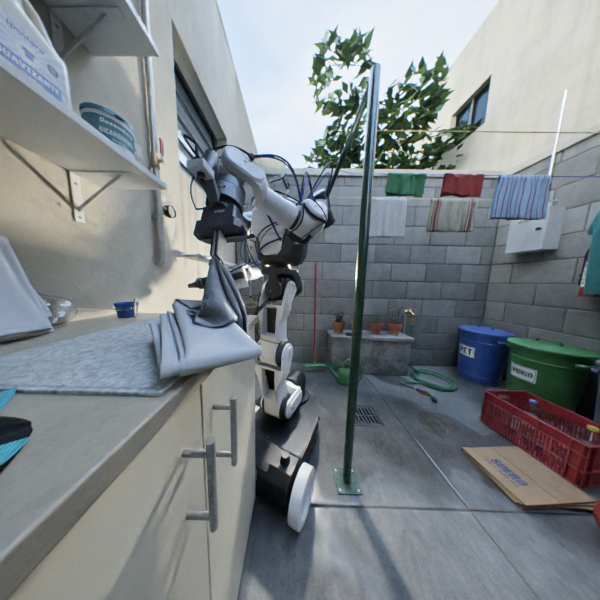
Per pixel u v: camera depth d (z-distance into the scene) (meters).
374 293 2.049
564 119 2.258
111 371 0.230
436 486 0.859
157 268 0.835
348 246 1.988
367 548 0.653
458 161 3.714
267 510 0.756
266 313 0.928
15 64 0.307
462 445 1.083
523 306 1.704
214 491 0.234
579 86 2.144
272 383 0.976
